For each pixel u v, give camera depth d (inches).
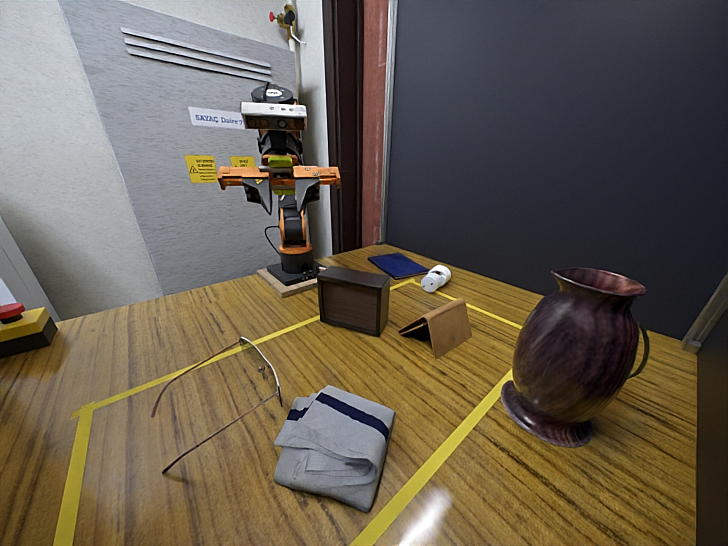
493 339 19.91
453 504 10.24
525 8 21.93
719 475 9.80
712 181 16.98
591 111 20.47
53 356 17.82
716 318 17.83
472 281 29.74
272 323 21.67
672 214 18.64
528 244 26.46
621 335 10.06
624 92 18.90
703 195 17.39
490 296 26.39
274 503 10.23
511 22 22.89
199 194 40.10
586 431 12.92
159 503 10.20
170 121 35.23
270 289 27.48
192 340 19.53
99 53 29.47
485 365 17.33
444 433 12.94
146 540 9.20
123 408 14.11
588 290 10.23
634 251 20.63
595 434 12.95
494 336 20.26
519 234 26.87
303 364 17.29
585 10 19.34
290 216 26.58
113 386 15.49
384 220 41.22
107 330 20.61
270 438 12.64
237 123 40.35
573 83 20.85
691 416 13.92
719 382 13.36
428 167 33.17
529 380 12.44
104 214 40.26
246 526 9.58
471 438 12.71
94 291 42.37
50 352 18.19
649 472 11.36
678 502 10.36
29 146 33.67
